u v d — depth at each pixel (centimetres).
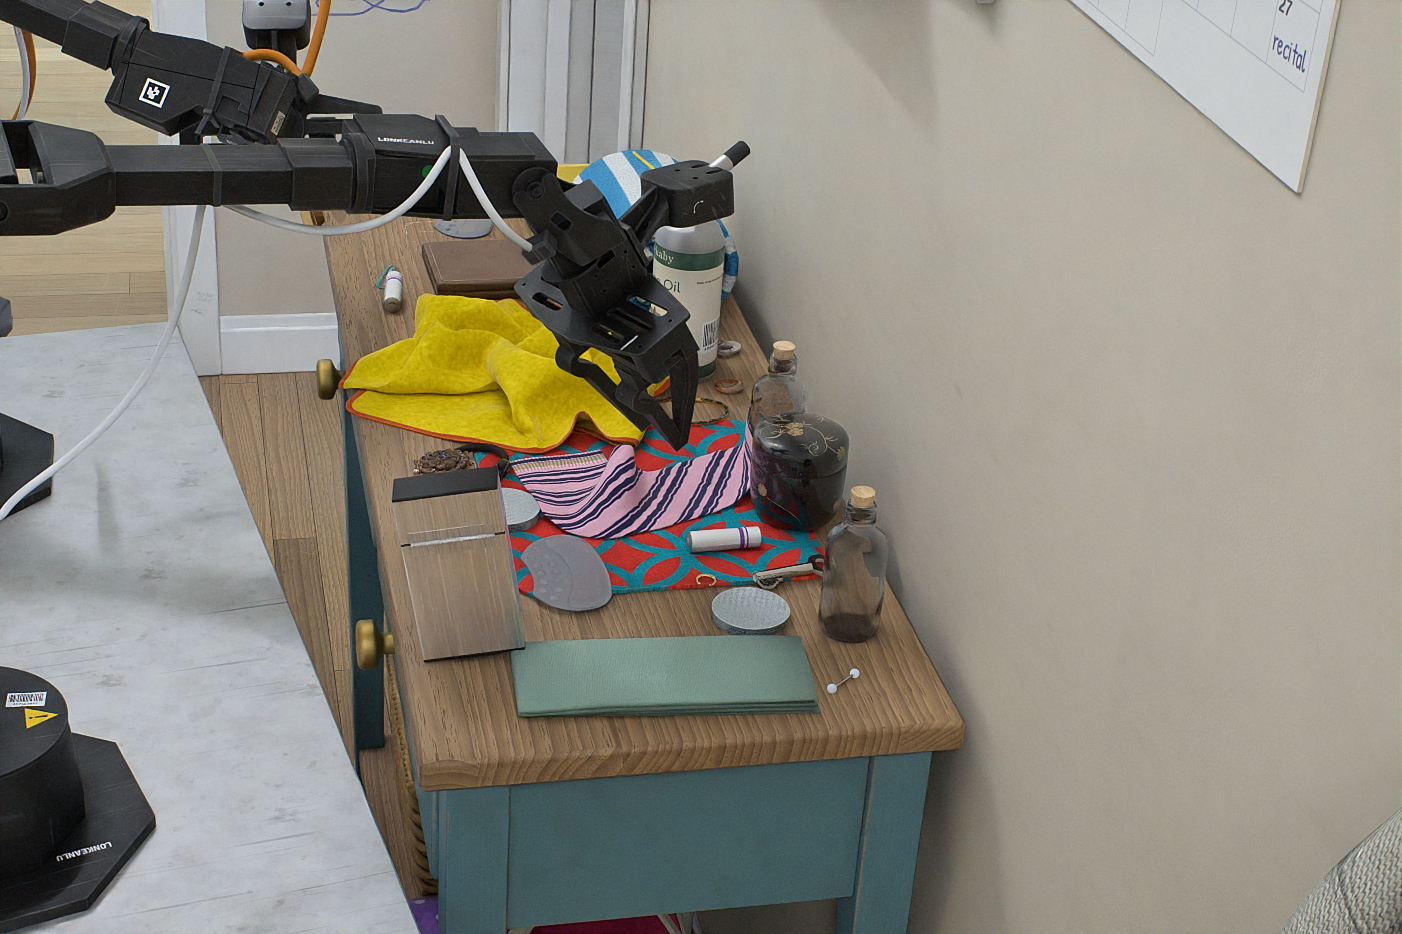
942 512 141.8
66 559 166.1
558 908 137.2
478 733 129.6
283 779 144.4
